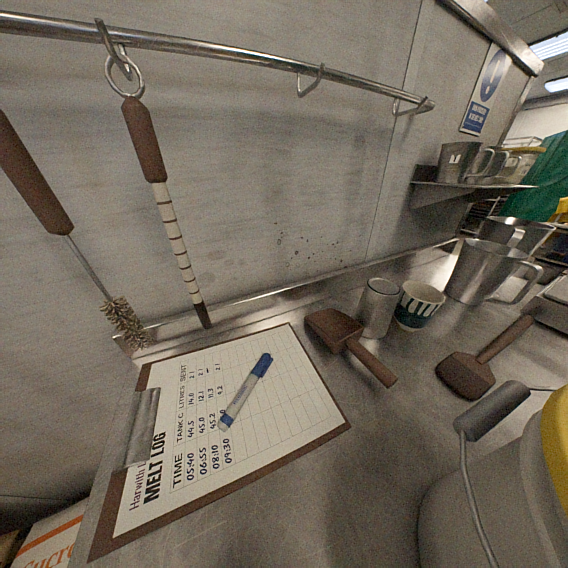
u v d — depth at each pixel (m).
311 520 0.154
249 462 0.192
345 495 0.168
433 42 0.263
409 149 0.362
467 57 0.302
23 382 0.269
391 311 0.312
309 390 0.265
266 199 0.297
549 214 2.201
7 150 0.112
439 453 0.190
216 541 0.144
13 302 0.212
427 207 0.496
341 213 0.376
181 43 0.139
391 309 0.308
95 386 0.336
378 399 0.250
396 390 0.259
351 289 0.499
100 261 0.237
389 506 0.159
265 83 0.212
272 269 0.377
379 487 0.171
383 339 0.346
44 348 0.258
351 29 0.214
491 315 0.383
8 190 0.164
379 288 0.311
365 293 0.327
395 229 0.483
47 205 0.138
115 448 0.202
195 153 0.223
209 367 0.302
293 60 0.177
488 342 0.320
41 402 0.301
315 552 0.137
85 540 0.140
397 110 0.304
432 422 0.218
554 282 0.389
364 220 0.415
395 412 0.233
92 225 0.213
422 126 0.344
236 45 0.182
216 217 0.278
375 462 0.189
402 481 0.173
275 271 0.383
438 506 0.130
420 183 0.391
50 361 0.272
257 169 0.266
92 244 0.223
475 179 0.376
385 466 0.185
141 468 0.184
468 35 0.279
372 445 0.204
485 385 0.243
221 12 0.164
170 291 0.307
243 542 0.143
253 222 0.309
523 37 1.950
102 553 0.133
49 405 0.312
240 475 0.182
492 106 0.398
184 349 0.339
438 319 0.383
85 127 0.168
